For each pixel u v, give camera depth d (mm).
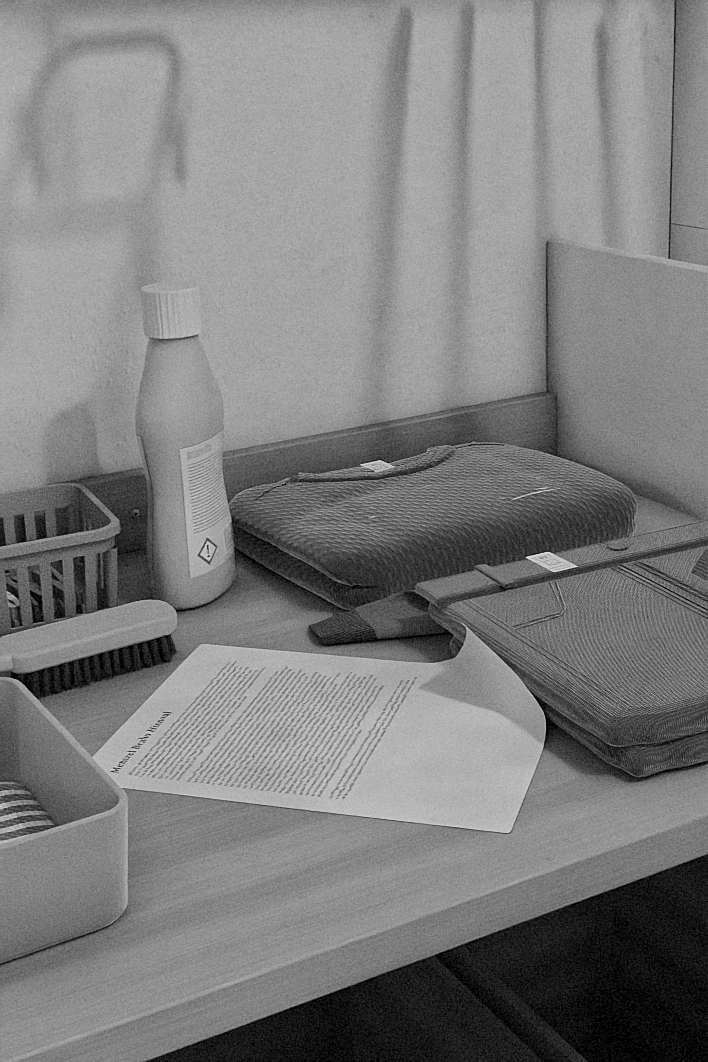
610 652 1001
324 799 918
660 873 1487
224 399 1371
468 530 1215
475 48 1395
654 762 919
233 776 950
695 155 1500
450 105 1398
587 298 1447
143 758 978
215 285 1336
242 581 1267
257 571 1287
